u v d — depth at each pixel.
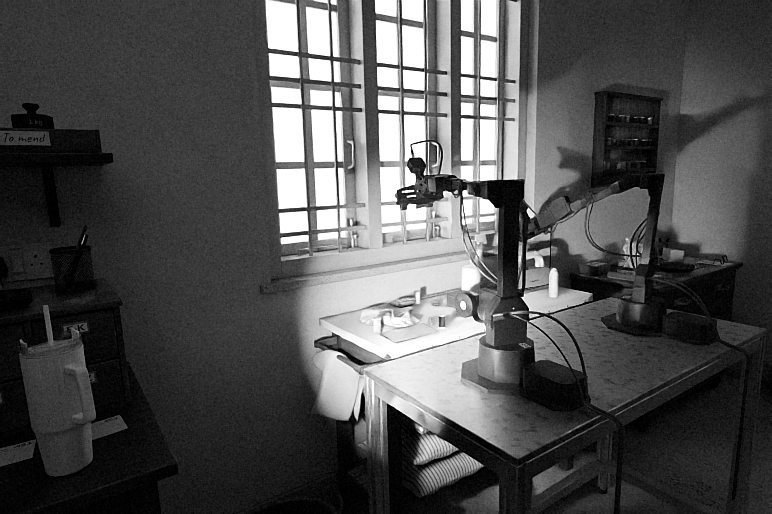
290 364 1.646
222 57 1.394
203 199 1.414
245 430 1.582
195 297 1.437
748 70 2.647
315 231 1.716
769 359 2.731
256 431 1.605
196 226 1.412
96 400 1.031
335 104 1.687
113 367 1.042
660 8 2.680
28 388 0.783
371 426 1.191
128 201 1.303
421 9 1.954
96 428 0.976
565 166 2.373
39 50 1.155
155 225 1.349
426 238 2.008
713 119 2.811
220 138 1.420
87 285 1.169
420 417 1.018
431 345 1.439
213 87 1.390
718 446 2.174
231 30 1.399
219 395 1.517
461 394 1.037
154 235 1.351
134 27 1.260
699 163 2.899
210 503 1.545
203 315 1.457
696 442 2.210
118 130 1.269
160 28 1.294
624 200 2.719
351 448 1.732
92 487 0.789
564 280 2.489
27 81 1.149
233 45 1.407
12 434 0.953
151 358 1.388
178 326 1.419
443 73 1.955
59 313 0.965
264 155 1.553
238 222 1.482
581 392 0.955
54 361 0.780
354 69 1.768
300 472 1.724
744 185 2.727
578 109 2.375
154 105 1.310
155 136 1.321
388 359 1.358
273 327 1.593
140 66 1.279
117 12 1.235
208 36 1.365
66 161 1.024
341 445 1.714
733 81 2.709
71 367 0.783
